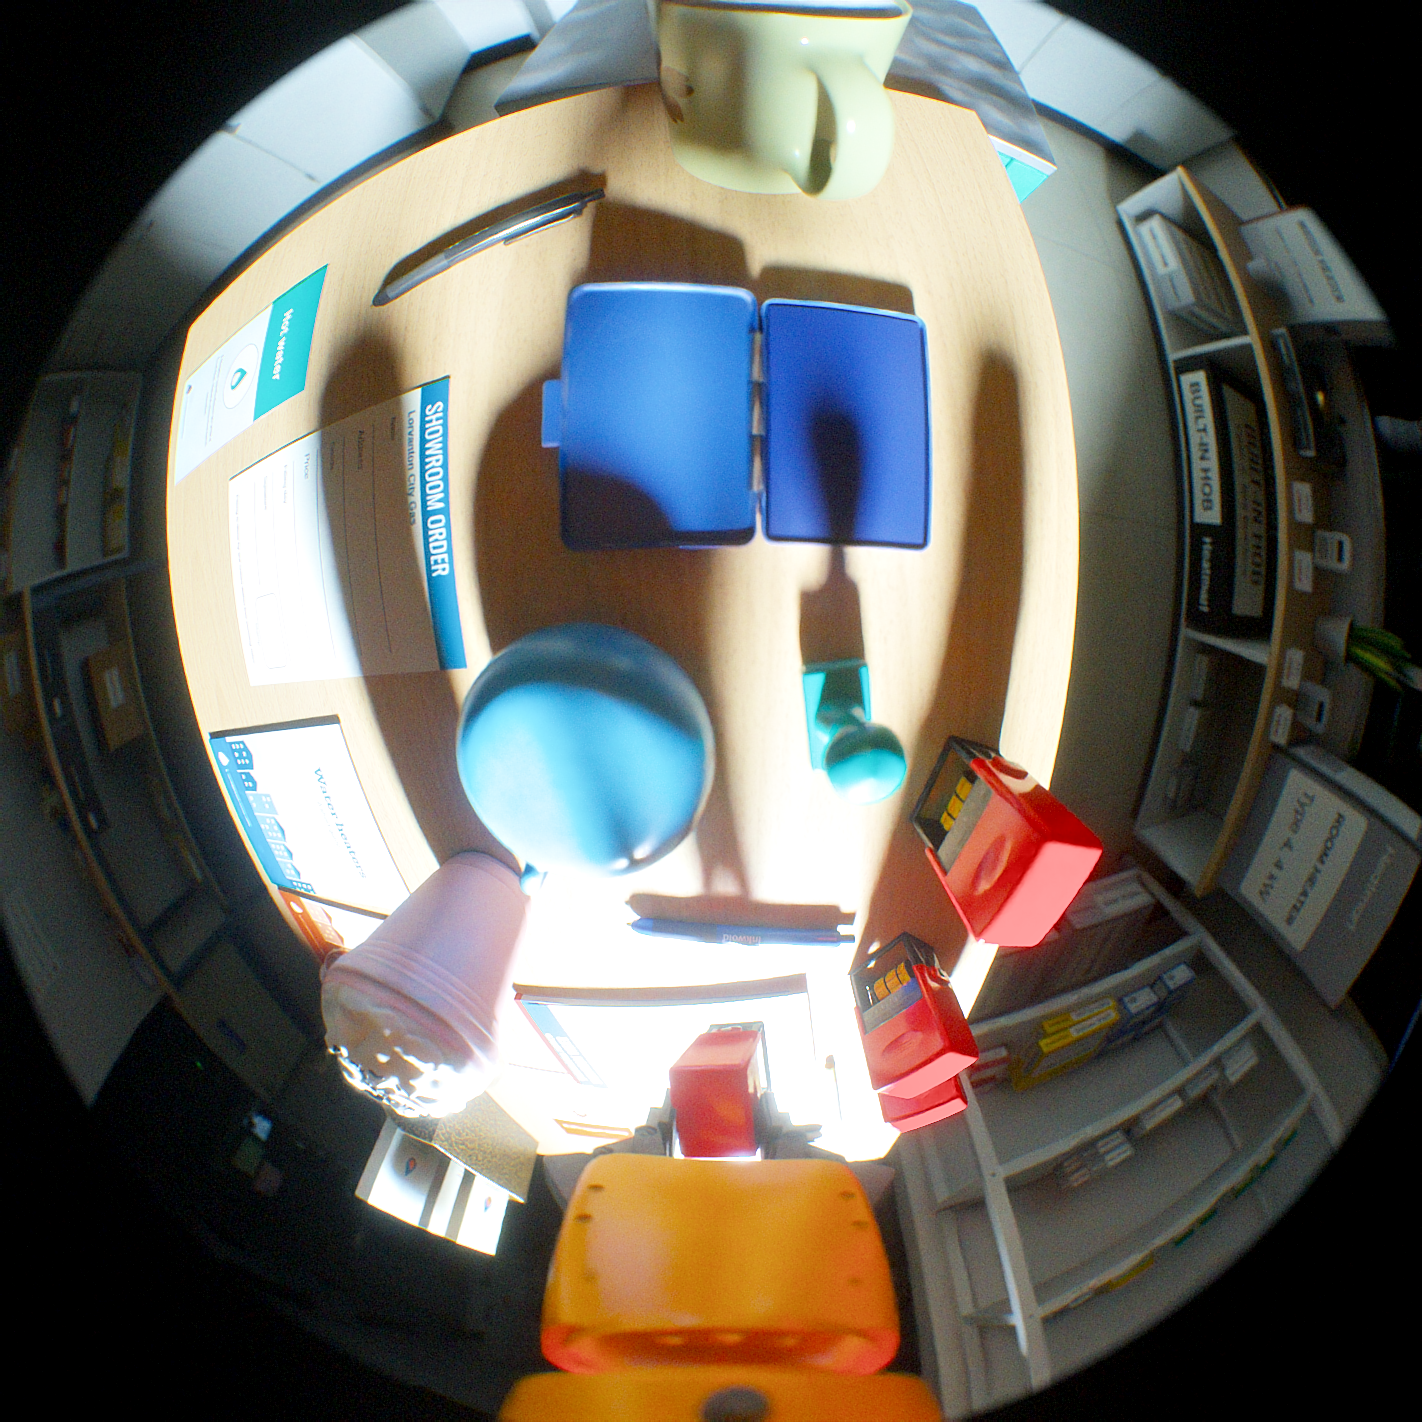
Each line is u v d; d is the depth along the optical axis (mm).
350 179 434
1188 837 946
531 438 179
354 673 213
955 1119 792
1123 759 1064
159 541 809
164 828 1003
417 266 133
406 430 173
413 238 132
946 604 203
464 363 165
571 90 112
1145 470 803
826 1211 82
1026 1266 209
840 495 179
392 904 267
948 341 162
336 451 173
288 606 199
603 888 255
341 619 203
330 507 183
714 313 149
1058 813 154
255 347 138
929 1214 501
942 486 185
